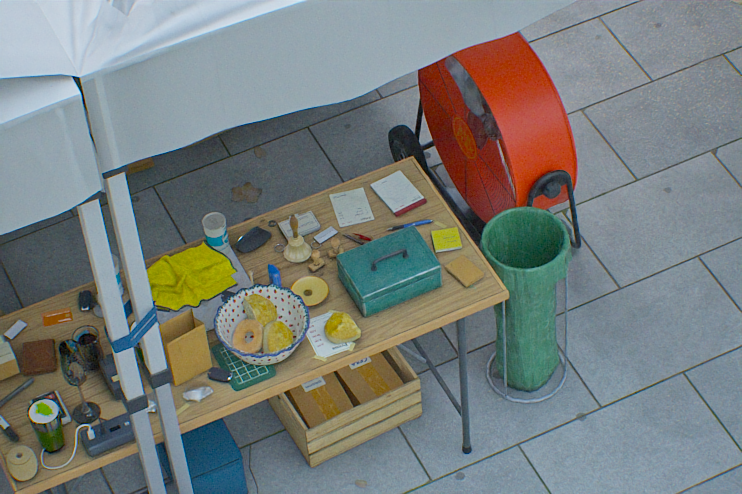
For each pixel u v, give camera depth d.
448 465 6.475
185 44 4.647
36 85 4.543
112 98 4.660
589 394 6.626
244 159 7.411
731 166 7.250
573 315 6.845
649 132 7.382
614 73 7.592
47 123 4.548
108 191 4.883
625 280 6.932
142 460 5.550
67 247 7.180
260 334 5.805
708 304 6.842
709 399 6.583
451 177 7.109
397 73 4.986
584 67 7.622
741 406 6.557
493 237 6.311
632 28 7.747
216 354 5.862
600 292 6.904
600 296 6.895
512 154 6.535
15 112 4.509
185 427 5.712
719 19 7.754
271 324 5.793
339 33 4.822
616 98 7.505
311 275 6.041
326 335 5.857
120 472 6.530
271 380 5.793
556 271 6.184
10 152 4.553
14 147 4.549
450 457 6.495
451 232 6.107
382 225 6.155
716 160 7.272
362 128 7.479
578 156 7.324
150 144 4.804
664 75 7.570
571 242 7.007
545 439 6.519
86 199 4.769
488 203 6.862
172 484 5.943
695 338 6.751
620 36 7.721
